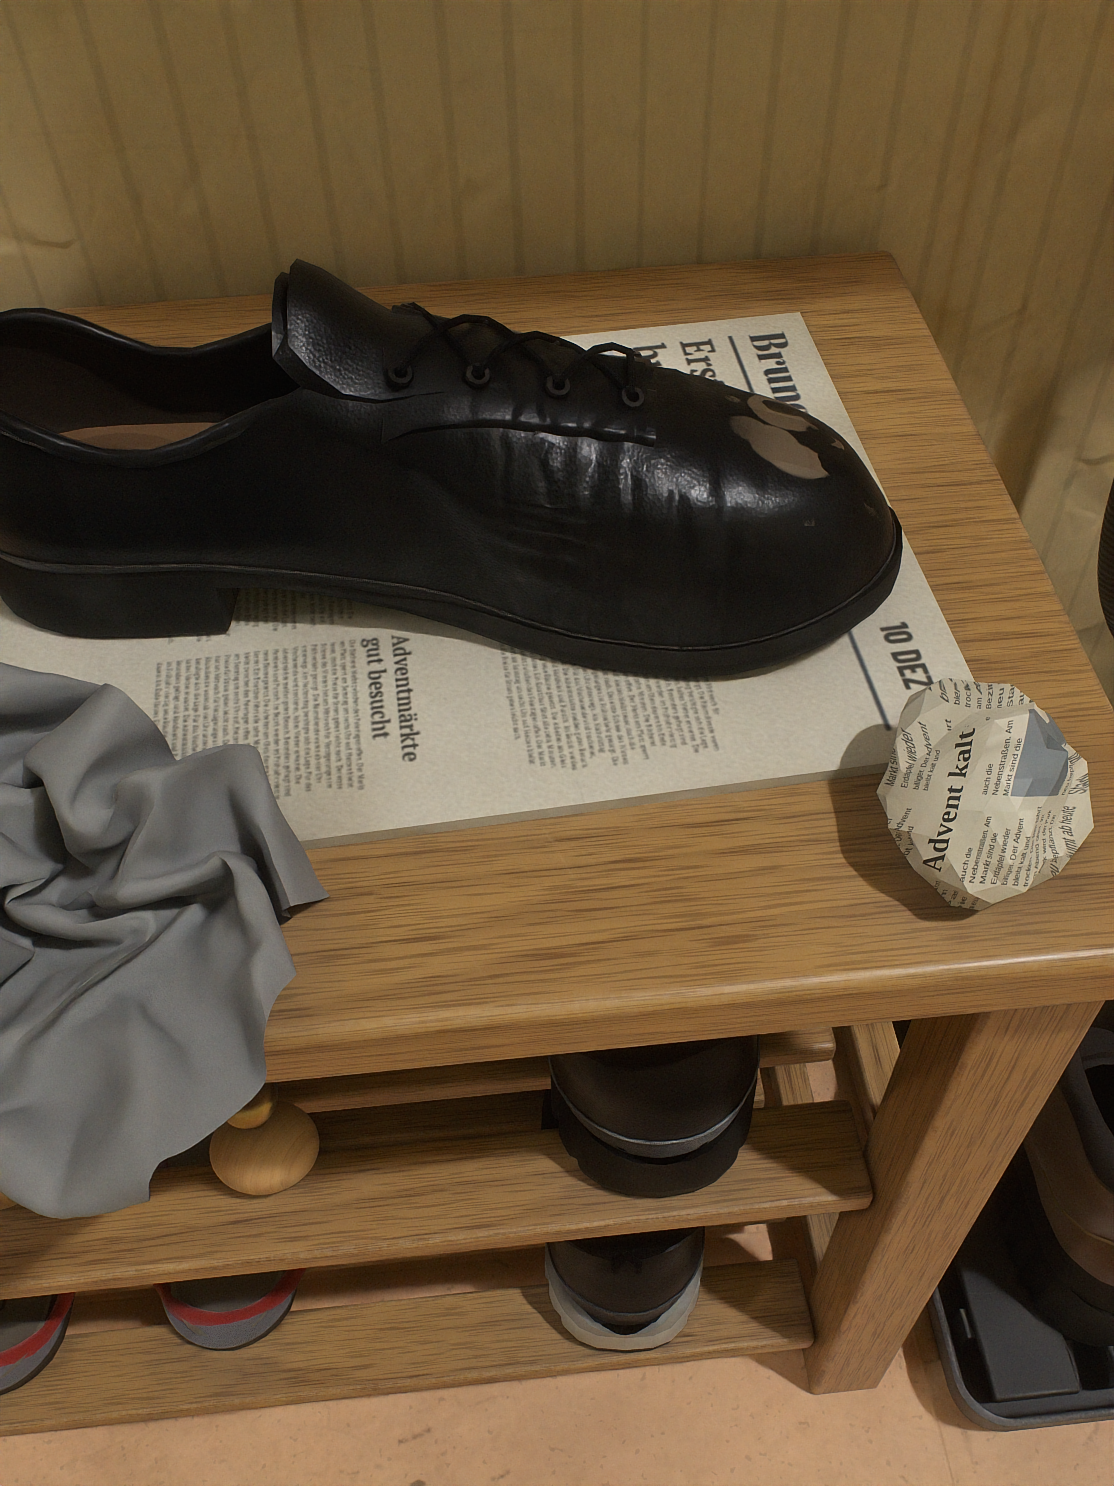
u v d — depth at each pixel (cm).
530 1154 54.9
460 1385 68.3
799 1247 77.6
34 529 38.9
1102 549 67.9
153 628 42.2
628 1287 62.8
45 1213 31.9
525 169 55.4
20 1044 33.1
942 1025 43.5
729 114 54.5
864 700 40.4
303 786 38.7
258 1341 68.9
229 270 57.6
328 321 36.4
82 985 33.6
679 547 37.9
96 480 37.9
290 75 51.7
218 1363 68.3
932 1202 51.0
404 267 58.3
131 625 42.1
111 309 56.2
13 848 35.0
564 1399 72.6
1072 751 35.6
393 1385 67.5
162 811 33.9
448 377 37.0
